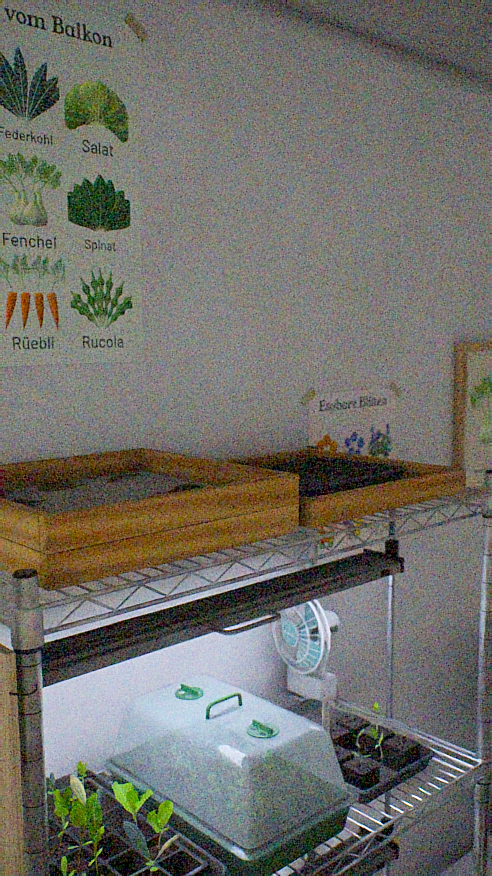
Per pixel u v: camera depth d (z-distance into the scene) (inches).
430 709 85.26
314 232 67.49
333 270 69.43
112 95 53.67
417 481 51.34
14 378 50.83
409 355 77.54
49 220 51.44
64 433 53.52
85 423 54.52
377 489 48.71
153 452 52.54
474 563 88.49
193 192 58.82
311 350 68.48
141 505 37.25
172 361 58.89
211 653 63.93
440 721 86.74
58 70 50.96
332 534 44.29
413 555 80.82
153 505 37.70
